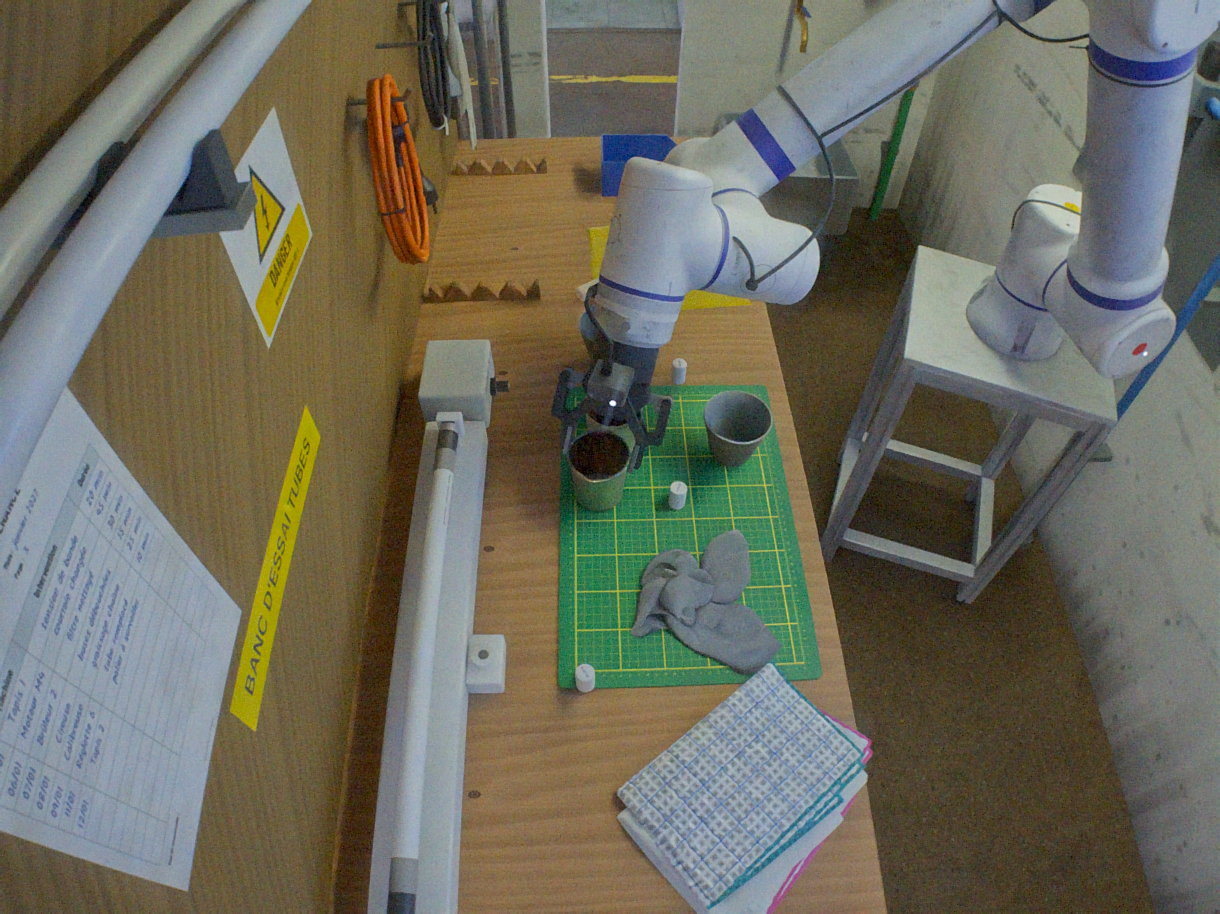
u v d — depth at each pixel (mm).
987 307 1342
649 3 4248
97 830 335
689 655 845
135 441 409
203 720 470
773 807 726
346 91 789
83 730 337
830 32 2343
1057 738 1624
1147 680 1488
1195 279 1332
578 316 1191
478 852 710
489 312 1194
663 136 1408
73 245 228
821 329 2468
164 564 436
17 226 244
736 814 722
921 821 1519
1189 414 1379
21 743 288
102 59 349
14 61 280
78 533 349
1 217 242
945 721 1661
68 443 343
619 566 915
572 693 818
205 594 488
